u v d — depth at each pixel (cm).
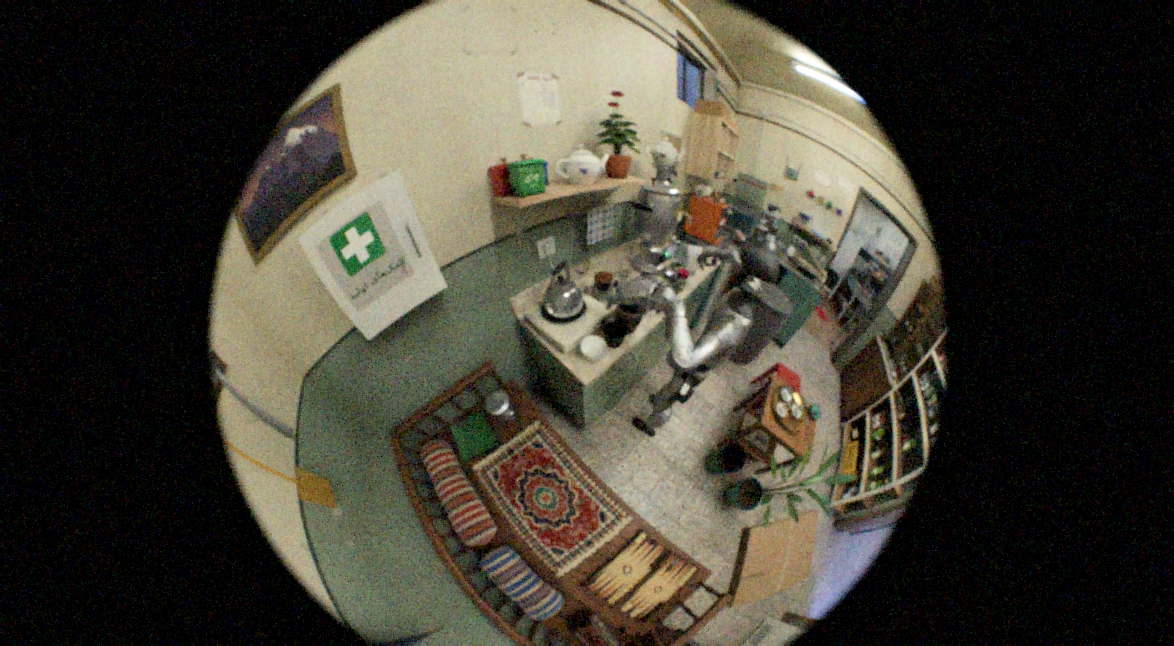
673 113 69.4
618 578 51.2
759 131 93.2
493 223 62.8
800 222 115.2
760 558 51.6
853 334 112.4
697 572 45.5
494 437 94.5
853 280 152.9
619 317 77.1
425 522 48.0
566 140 56.5
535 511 74.4
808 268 116.0
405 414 76.9
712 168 94.5
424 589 20.7
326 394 40.3
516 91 33.0
